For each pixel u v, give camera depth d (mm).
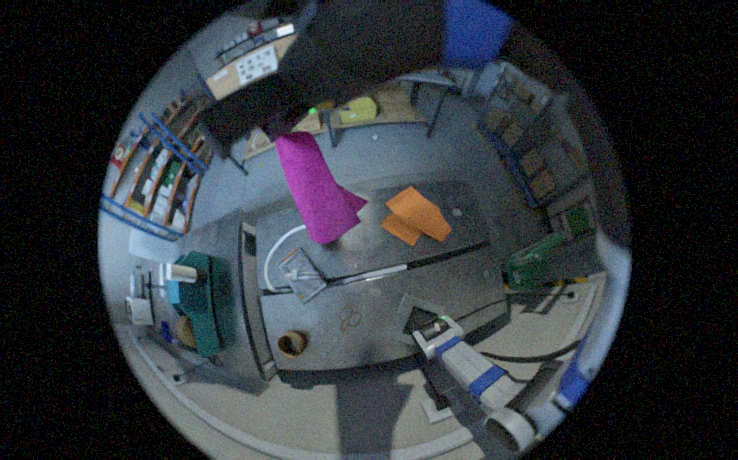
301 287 451
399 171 1455
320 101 62
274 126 77
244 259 506
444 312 420
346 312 437
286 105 56
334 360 395
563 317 195
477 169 1489
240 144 1709
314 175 204
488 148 1613
